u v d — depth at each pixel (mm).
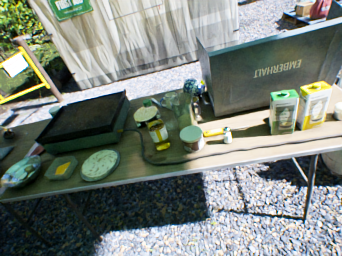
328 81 947
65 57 3594
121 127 1225
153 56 3556
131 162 1028
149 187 1802
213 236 1363
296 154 827
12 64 2942
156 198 1704
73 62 3648
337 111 875
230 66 854
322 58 853
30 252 1627
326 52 833
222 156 907
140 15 3145
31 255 1609
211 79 900
